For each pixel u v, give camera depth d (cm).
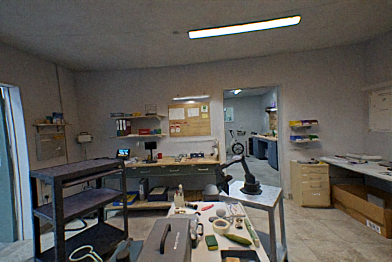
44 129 278.3
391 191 277.7
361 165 257.1
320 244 212.5
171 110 332.9
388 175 213.6
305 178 288.4
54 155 285.1
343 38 278.8
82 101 346.5
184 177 340.0
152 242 82.3
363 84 307.4
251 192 174.8
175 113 332.6
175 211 146.1
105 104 343.5
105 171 200.3
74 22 193.1
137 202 294.7
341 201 280.0
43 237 259.7
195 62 319.3
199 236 108.4
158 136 313.3
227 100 793.7
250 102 786.6
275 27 224.7
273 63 315.3
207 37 233.4
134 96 338.1
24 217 258.1
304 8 194.5
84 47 247.4
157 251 76.5
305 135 312.3
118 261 94.9
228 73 322.0
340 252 201.3
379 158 276.4
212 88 324.0
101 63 305.2
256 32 231.8
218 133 329.8
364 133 309.6
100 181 243.1
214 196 291.9
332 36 267.6
